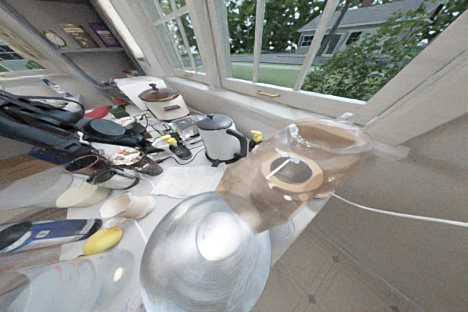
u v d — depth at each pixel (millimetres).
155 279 185
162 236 232
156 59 799
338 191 410
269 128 450
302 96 322
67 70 1232
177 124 544
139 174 435
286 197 220
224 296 182
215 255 260
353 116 269
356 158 277
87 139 302
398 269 460
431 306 467
